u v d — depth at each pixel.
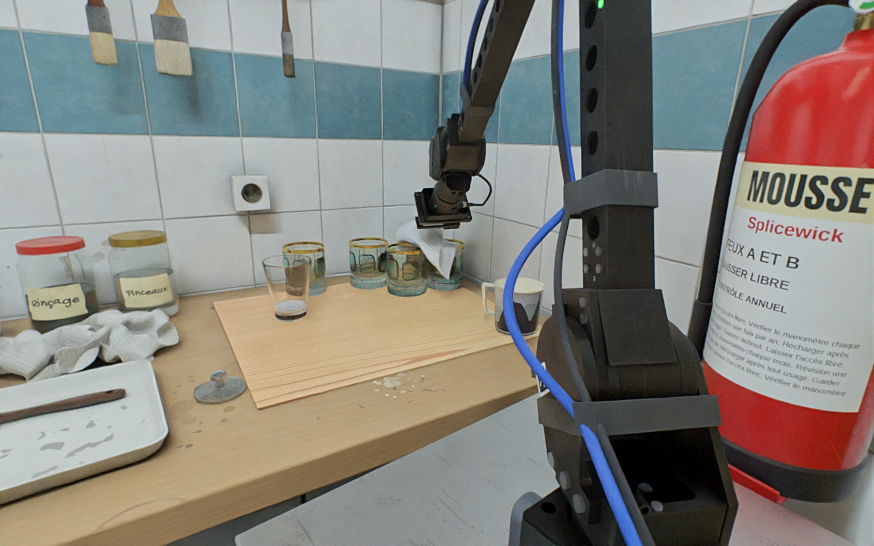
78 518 0.388
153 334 0.709
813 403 0.397
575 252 0.805
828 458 0.407
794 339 0.393
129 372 0.605
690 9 0.589
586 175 0.305
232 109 0.877
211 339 0.730
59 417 0.518
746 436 0.435
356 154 1.026
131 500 0.409
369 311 0.854
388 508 0.381
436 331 0.774
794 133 0.372
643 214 0.285
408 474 0.420
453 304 0.901
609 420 0.246
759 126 0.406
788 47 0.507
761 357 0.414
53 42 0.725
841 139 0.349
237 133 0.892
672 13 0.609
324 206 1.019
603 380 0.264
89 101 0.766
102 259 0.832
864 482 0.500
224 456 0.467
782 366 0.403
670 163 0.638
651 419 0.255
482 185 1.005
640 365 0.268
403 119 1.062
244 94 0.881
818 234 0.369
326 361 0.662
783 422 0.412
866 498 0.501
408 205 1.128
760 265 0.406
